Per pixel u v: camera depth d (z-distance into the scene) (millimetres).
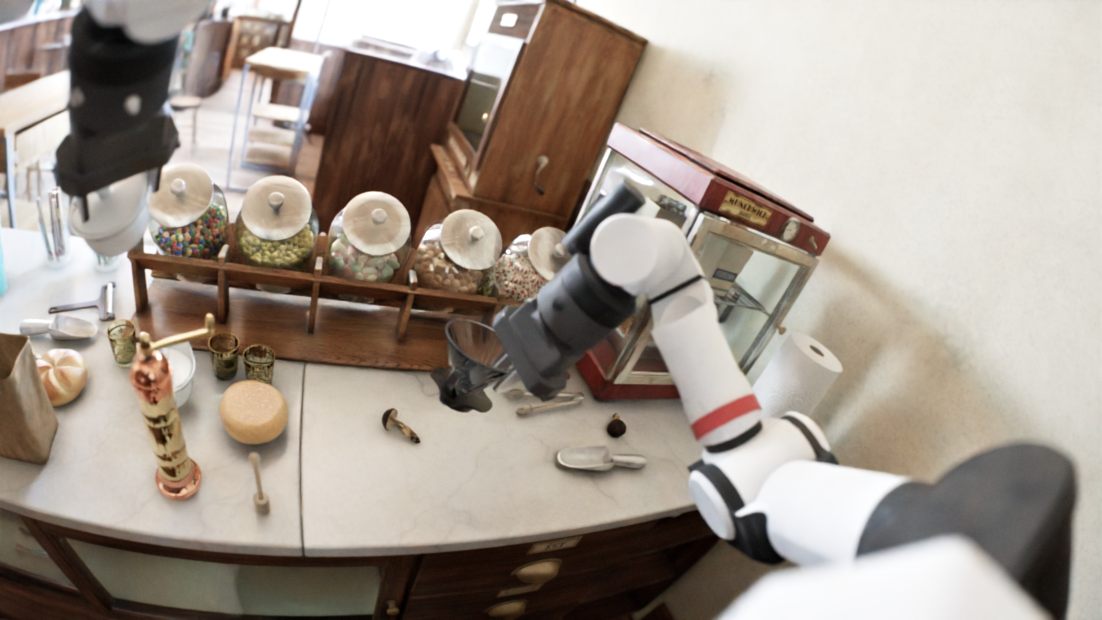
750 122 1238
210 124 3728
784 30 1118
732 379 422
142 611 464
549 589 806
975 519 135
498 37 1794
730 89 1310
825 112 1012
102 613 413
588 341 488
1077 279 470
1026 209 570
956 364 699
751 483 373
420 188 2543
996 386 613
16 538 370
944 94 717
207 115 3922
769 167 1174
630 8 1834
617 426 829
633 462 766
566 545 686
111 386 447
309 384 652
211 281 690
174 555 396
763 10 1184
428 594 643
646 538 998
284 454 530
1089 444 409
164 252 559
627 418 905
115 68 158
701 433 425
